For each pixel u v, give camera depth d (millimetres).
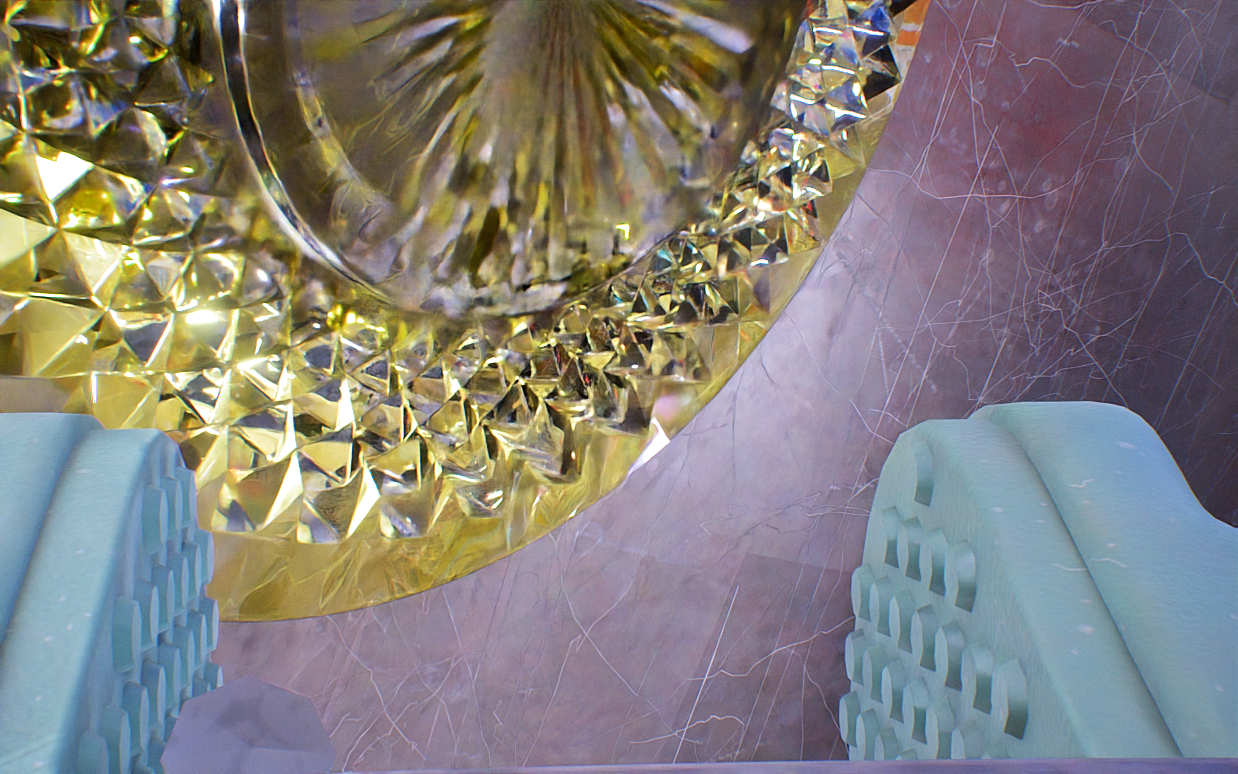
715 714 361
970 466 88
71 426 89
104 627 77
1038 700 77
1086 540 82
